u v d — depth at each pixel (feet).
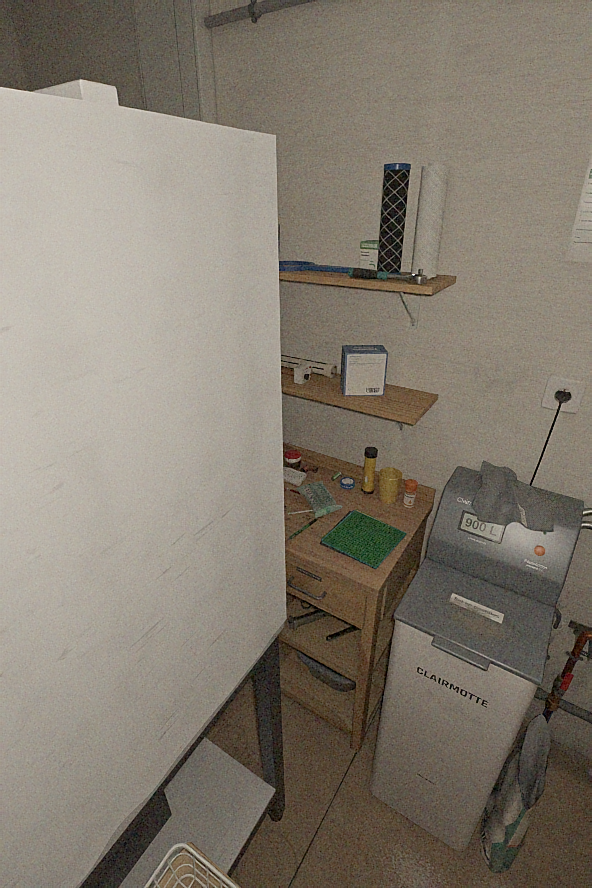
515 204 3.316
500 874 4.131
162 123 1.351
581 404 3.620
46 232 1.161
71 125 1.137
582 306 3.345
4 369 1.148
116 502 1.595
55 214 1.167
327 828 4.476
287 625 5.076
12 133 1.036
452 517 3.747
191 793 4.108
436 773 3.899
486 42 3.018
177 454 1.783
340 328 4.554
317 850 4.317
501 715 3.189
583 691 4.707
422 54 3.245
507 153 3.214
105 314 1.364
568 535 3.349
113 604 1.699
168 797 4.079
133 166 1.307
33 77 5.465
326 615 5.097
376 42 3.370
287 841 4.383
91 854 1.944
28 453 1.260
